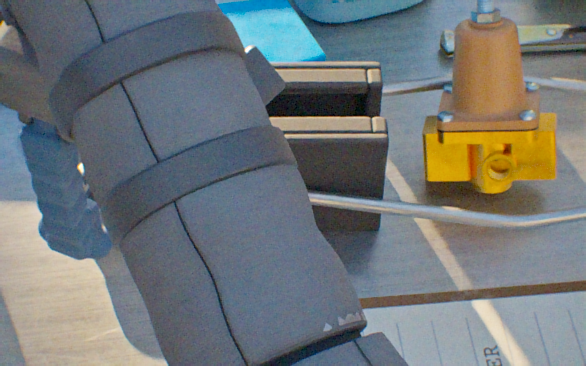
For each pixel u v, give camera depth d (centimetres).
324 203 82.0
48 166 71.6
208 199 53.2
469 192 87.8
